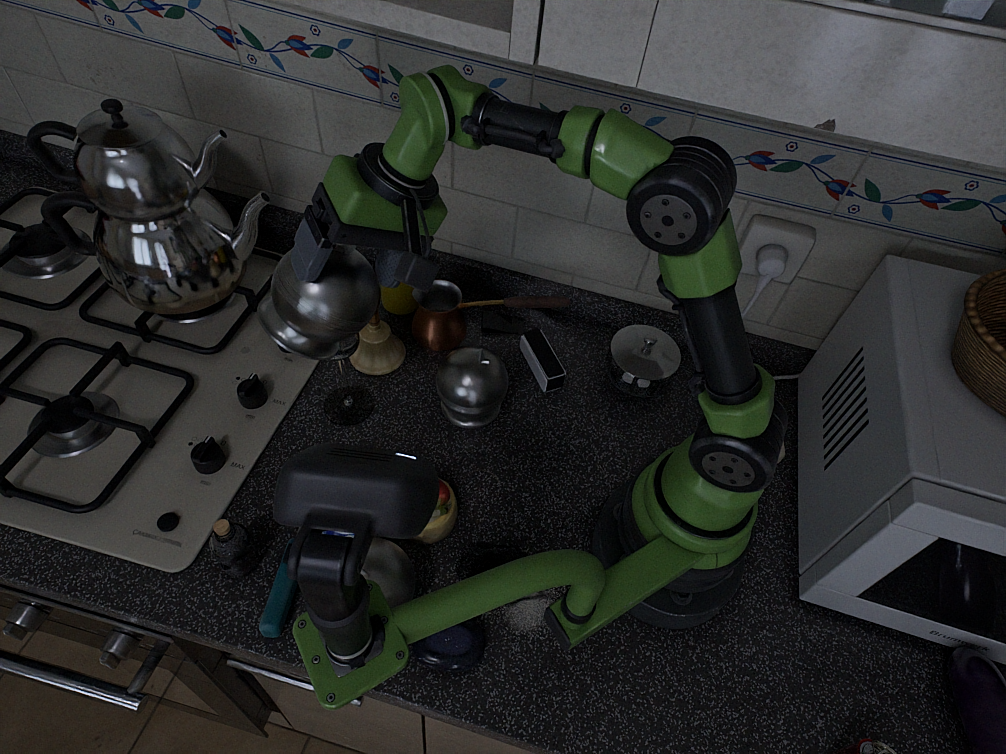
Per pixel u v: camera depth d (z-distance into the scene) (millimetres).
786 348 1022
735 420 566
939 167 778
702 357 556
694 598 766
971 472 643
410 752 1201
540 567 484
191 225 884
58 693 1472
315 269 576
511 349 1029
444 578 796
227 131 1017
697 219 451
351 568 328
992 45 387
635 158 456
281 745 1449
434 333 989
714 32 417
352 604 364
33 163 1164
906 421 675
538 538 840
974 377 688
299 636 437
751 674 767
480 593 466
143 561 769
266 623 718
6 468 781
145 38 935
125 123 799
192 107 1001
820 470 849
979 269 860
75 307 984
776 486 925
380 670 429
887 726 750
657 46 431
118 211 823
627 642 773
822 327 992
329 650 421
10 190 1130
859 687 772
